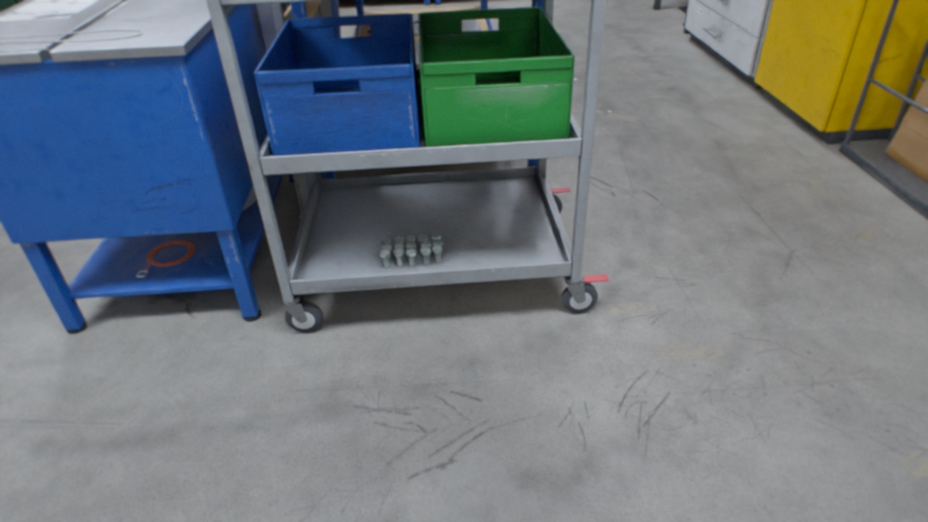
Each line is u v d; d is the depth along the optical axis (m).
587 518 1.225
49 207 1.487
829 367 1.536
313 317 1.657
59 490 1.310
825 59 2.445
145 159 1.436
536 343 1.635
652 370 1.545
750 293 1.780
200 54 1.410
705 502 1.246
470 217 1.854
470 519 1.230
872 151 2.399
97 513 1.264
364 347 1.641
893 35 2.300
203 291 1.859
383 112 1.389
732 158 2.472
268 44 1.849
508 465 1.330
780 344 1.607
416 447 1.375
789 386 1.490
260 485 1.307
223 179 1.507
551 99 1.402
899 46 2.326
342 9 4.622
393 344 1.647
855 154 2.397
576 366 1.563
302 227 1.834
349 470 1.331
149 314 1.778
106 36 1.357
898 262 1.881
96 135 1.395
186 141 1.419
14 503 1.288
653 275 1.862
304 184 2.121
